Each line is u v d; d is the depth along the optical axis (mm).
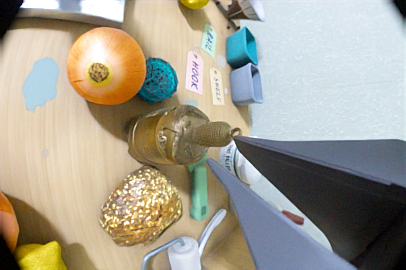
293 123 389
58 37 100
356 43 246
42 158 98
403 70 170
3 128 66
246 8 293
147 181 159
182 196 235
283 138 412
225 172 58
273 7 391
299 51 358
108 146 152
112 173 154
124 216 132
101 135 146
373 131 244
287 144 54
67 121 118
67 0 85
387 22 168
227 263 246
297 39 357
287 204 401
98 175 142
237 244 300
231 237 328
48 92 101
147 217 144
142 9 176
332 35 286
